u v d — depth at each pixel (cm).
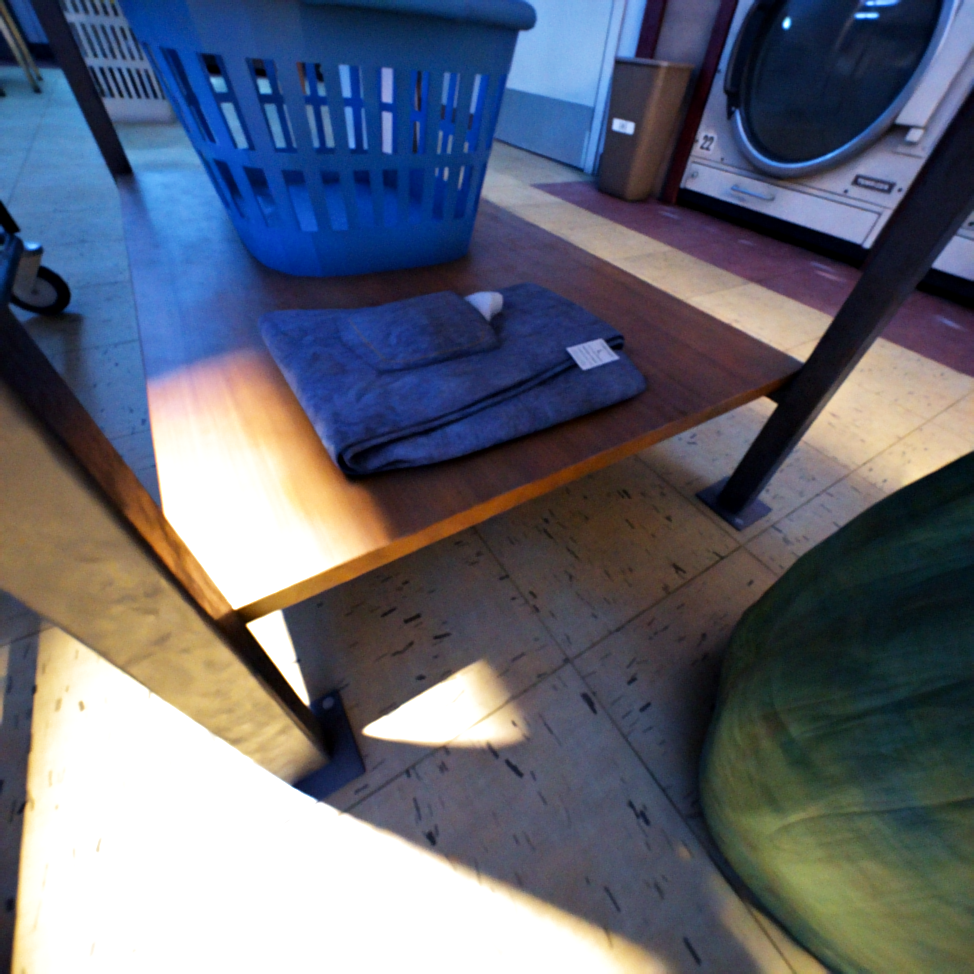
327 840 34.7
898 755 16.6
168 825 34.6
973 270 126.4
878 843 16.6
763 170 159.1
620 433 39.3
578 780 38.9
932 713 16.4
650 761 40.4
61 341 81.3
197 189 81.6
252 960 30.0
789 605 32.4
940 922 15.6
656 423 40.8
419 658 45.4
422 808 36.6
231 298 51.8
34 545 12.9
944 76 116.6
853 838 17.2
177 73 70.5
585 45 207.2
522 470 34.9
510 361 40.7
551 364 41.2
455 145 53.4
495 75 50.9
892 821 16.3
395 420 33.1
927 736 16.2
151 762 37.4
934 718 16.3
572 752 40.4
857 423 82.9
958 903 15.1
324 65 41.9
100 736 38.4
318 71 457.0
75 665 42.3
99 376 74.8
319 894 32.5
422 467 34.2
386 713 41.5
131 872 32.6
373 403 33.5
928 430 83.1
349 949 30.7
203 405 37.4
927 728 16.3
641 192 192.9
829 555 31.3
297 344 37.8
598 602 51.6
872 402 88.8
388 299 54.9
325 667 44.0
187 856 33.4
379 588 50.7
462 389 37.4
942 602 18.6
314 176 48.7
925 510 26.1
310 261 56.3
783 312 118.3
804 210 155.6
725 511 63.3
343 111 45.3
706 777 34.3
